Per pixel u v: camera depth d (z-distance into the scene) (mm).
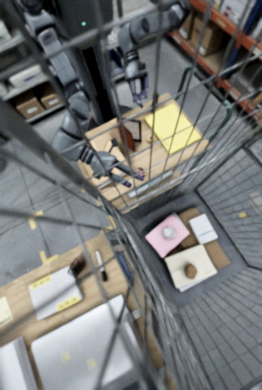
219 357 1209
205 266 1140
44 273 698
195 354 652
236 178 1592
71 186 1734
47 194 1734
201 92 1925
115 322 122
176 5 732
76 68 1020
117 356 560
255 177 1577
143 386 109
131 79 712
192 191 1395
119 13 1429
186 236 1283
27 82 1582
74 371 559
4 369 569
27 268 1535
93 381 545
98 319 599
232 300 1309
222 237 1269
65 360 571
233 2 1328
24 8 563
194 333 1270
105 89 1265
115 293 651
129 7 1770
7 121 125
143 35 609
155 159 878
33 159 1877
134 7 1791
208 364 1204
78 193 1704
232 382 1158
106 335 582
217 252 1228
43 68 113
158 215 1365
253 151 676
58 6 603
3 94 1569
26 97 1782
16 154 1921
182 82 909
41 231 1625
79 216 1633
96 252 689
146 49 2219
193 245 1259
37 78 1597
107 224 1584
